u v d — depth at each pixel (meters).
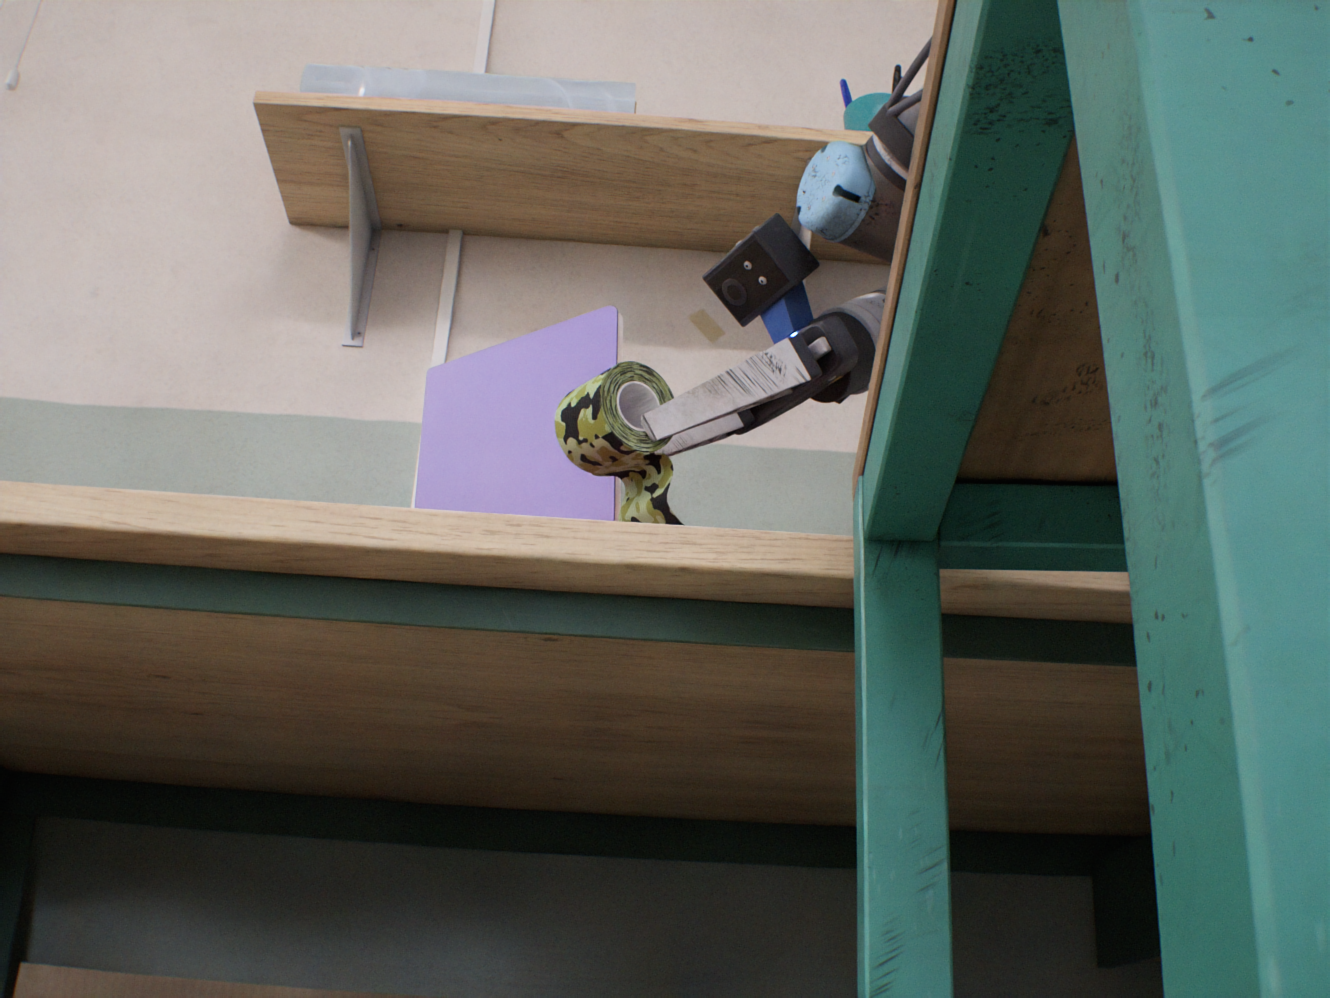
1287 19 0.185
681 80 1.713
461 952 1.251
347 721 0.990
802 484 1.482
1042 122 0.358
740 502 1.468
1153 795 0.172
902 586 0.615
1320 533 0.152
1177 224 0.171
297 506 0.680
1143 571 0.180
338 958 1.241
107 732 1.067
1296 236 0.169
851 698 0.880
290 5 1.727
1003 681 0.835
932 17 1.791
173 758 1.140
